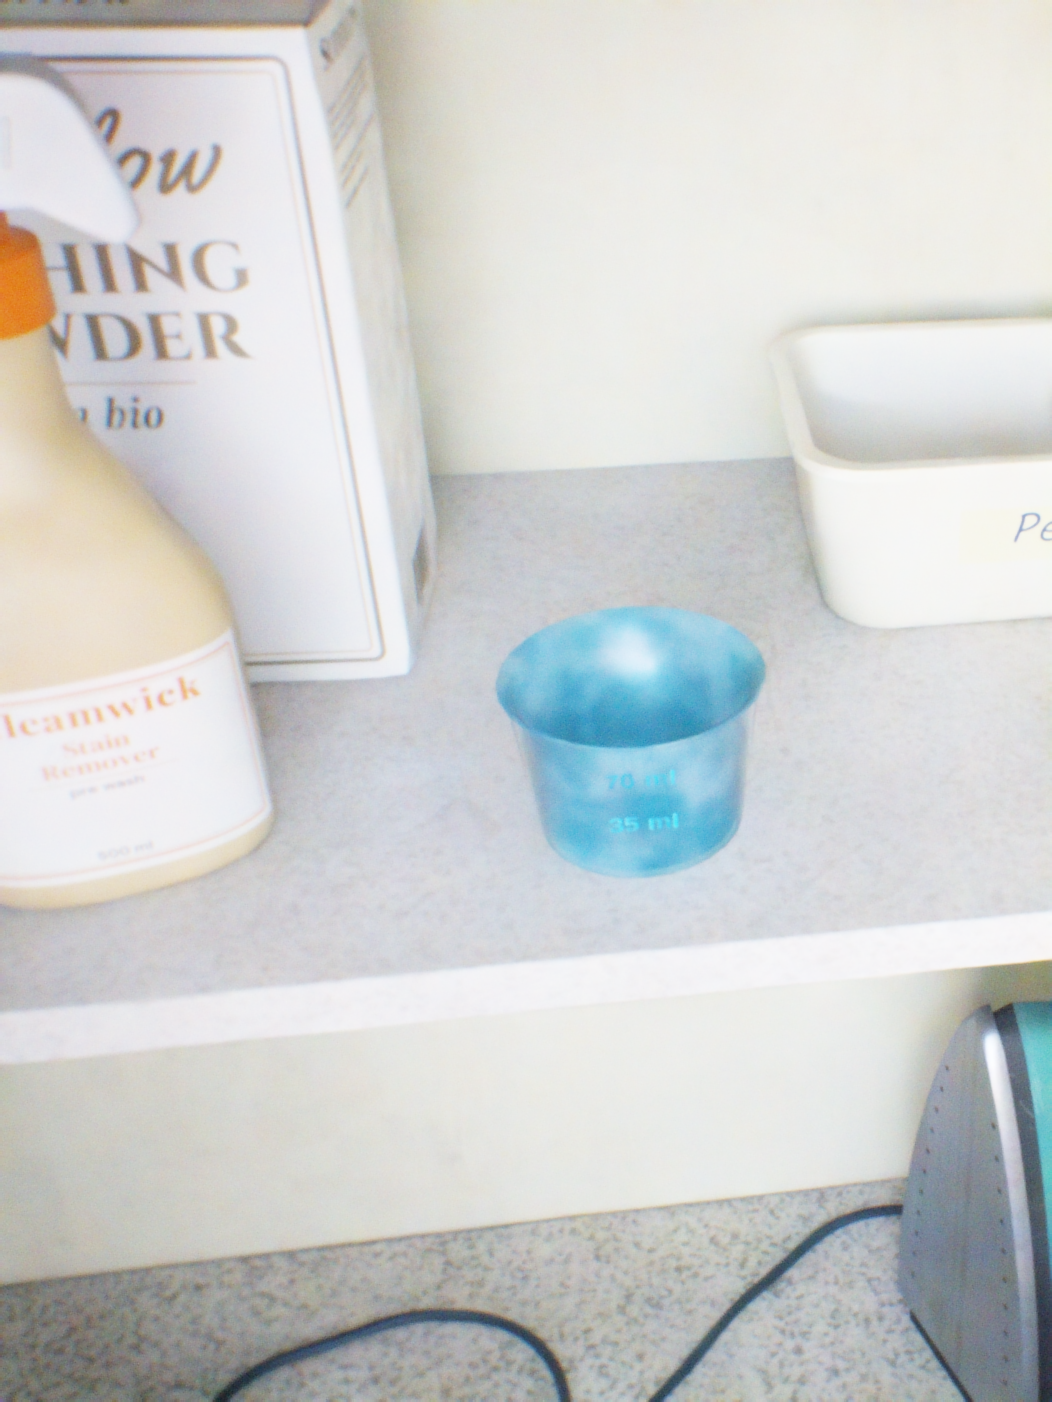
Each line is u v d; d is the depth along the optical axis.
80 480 0.454
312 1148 0.923
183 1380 0.891
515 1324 0.916
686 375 0.727
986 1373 0.833
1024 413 0.714
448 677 0.609
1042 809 0.558
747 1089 0.955
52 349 0.447
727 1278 0.950
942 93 0.682
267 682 0.604
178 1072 0.879
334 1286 0.939
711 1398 0.891
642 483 0.730
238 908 0.509
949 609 0.637
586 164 0.673
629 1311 0.932
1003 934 0.519
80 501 0.455
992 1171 0.764
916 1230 0.863
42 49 0.486
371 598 0.589
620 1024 0.913
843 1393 0.895
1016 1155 0.751
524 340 0.707
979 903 0.520
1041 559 0.630
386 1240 0.965
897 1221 0.985
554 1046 0.914
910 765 0.575
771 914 0.514
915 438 0.711
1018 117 0.693
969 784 0.568
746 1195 1.000
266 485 0.562
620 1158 0.966
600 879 0.524
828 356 0.689
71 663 0.466
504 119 0.659
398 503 0.589
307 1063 0.891
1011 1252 0.770
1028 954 0.525
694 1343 0.917
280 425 0.552
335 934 0.501
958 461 0.598
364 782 0.559
